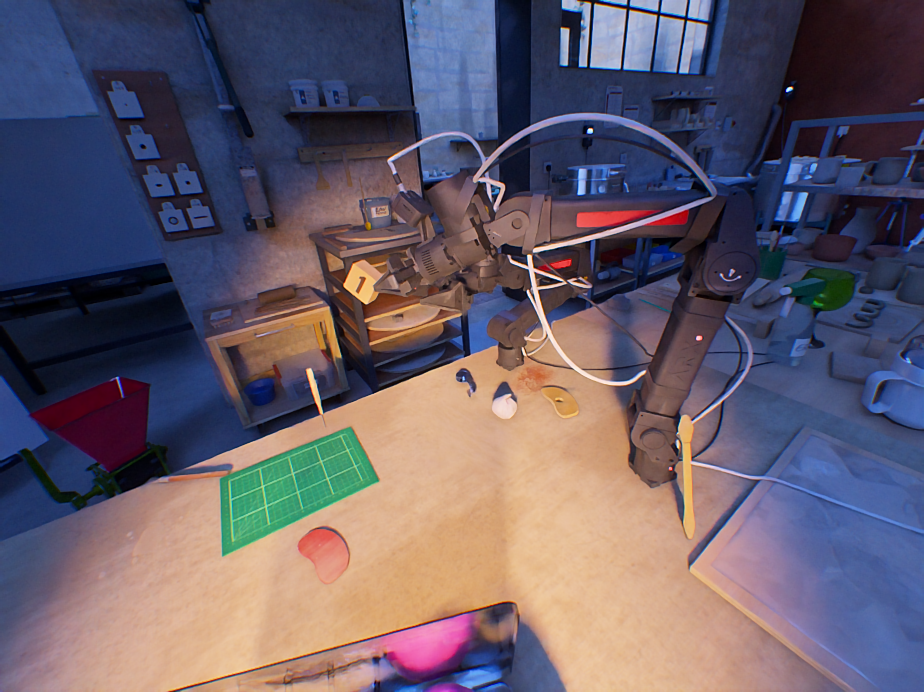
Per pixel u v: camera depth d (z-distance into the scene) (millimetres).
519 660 419
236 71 1740
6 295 2258
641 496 599
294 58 1840
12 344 2354
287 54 1819
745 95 4197
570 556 520
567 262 946
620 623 445
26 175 2139
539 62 2608
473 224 495
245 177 1752
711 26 3656
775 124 4611
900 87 3873
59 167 2201
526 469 663
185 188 1749
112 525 612
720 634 429
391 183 2315
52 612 496
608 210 446
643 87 3255
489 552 532
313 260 2213
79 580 533
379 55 2044
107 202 2365
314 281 2258
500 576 502
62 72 3993
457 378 922
